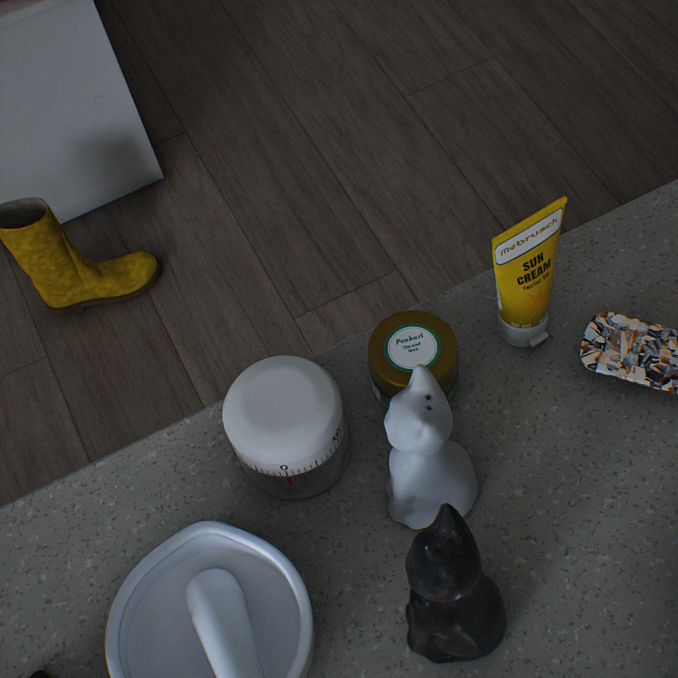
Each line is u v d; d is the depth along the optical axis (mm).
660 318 611
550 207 529
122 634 510
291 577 504
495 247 529
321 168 1884
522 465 573
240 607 507
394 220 1805
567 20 2004
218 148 1937
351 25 2064
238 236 1826
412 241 1778
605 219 651
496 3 2050
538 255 551
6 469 1641
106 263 1764
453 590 430
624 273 629
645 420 579
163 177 1907
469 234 1772
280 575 526
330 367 619
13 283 1829
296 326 1717
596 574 538
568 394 592
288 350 1695
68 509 590
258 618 535
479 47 1994
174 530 577
